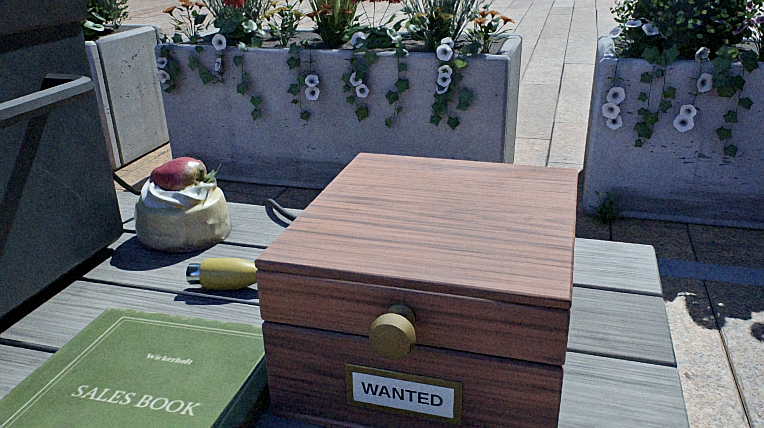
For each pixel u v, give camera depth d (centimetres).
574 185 40.2
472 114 199.5
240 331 41.2
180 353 39.2
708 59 174.7
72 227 49.3
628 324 43.8
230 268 47.6
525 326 29.3
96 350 39.7
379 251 32.6
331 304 31.8
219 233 55.9
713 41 183.1
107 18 247.2
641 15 189.8
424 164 44.2
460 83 196.7
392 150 211.8
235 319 45.2
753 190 185.8
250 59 212.8
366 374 32.8
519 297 28.8
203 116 226.5
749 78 174.6
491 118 198.4
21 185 44.3
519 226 34.9
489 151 202.7
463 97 194.9
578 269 50.6
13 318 46.0
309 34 240.1
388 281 30.3
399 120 206.9
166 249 54.2
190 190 54.3
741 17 184.4
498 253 32.2
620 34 193.3
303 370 34.1
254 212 61.9
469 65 193.8
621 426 35.0
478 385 31.3
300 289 32.0
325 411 34.8
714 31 176.5
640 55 191.1
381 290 30.7
